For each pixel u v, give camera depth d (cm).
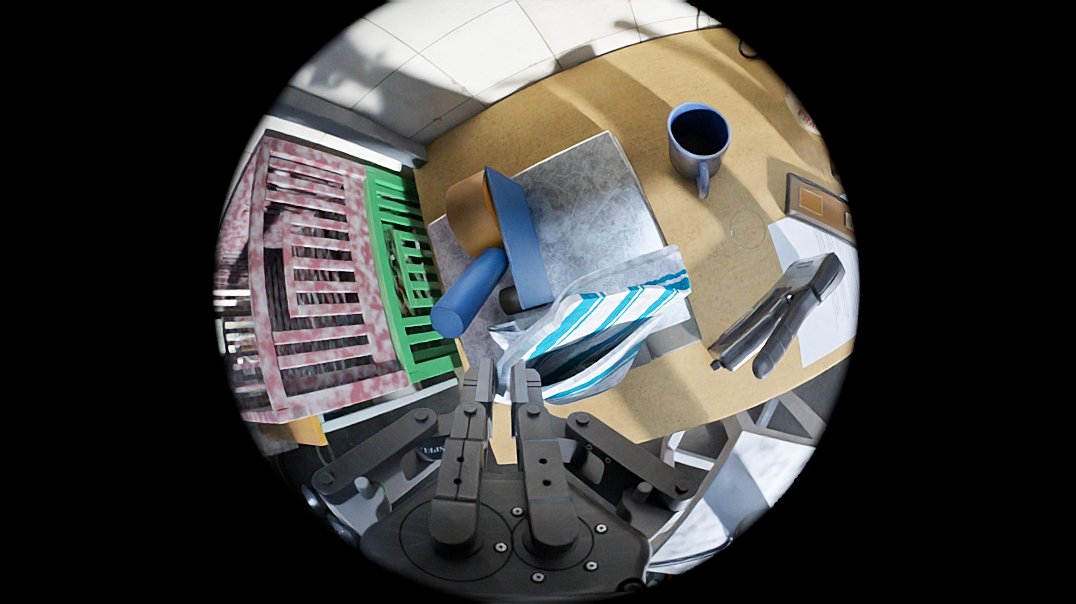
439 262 49.0
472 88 46.7
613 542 6.8
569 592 5.1
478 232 34.6
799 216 33.6
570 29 37.9
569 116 46.8
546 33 38.0
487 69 43.2
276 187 42.8
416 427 10.7
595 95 45.2
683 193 40.8
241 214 42.0
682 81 39.9
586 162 40.8
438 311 24.5
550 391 18.6
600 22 36.9
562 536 6.4
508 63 43.1
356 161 53.6
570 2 31.8
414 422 11.0
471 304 26.1
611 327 27.9
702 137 38.9
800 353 34.0
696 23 36.4
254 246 28.5
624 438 10.9
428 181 56.5
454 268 48.0
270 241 57.5
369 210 51.5
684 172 38.4
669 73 40.6
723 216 38.8
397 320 49.7
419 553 5.9
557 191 42.2
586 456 12.0
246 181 35.1
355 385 38.2
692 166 34.9
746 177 37.2
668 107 41.0
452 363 58.4
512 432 13.5
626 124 43.5
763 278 36.6
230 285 60.4
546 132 48.2
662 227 42.0
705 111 32.1
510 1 29.8
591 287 39.7
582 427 11.5
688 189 40.5
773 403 87.7
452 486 8.0
